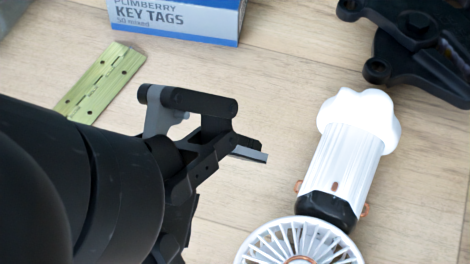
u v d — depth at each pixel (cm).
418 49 62.3
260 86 63.5
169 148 37.2
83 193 29.1
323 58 65.4
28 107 29.2
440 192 58.0
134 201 31.9
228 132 40.9
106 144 32.0
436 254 55.0
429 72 61.2
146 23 65.2
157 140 36.7
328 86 63.6
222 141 40.5
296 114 61.9
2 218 12.8
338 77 64.2
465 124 61.6
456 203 57.4
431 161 59.6
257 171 58.8
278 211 56.8
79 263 30.7
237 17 62.3
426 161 59.5
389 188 58.1
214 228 55.9
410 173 58.9
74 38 66.2
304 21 67.8
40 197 13.8
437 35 62.4
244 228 56.0
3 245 12.7
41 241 13.6
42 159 27.6
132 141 34.4
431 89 60.8
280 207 57.0
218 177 58.4
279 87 63.5
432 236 55.8
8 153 13.7
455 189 58.1
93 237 30.3
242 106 62.3
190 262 54.4
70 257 14.9
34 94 62.7
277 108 62.2
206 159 38.8
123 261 32.6
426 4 64.9
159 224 33.3
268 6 68.7
